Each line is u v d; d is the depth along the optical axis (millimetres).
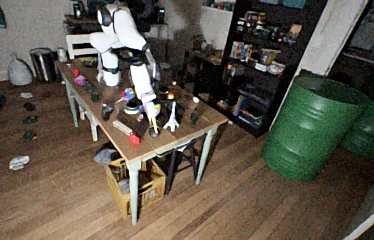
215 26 2894
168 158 1999
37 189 1546
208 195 1698
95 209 1474
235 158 2124
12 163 1694
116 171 1681
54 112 2392
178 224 1459
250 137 2476
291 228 1546
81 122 2299
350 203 1821
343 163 2285
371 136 2325
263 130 2495
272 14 2210
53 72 3016
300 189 1883
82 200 1518
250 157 2168
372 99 2251
